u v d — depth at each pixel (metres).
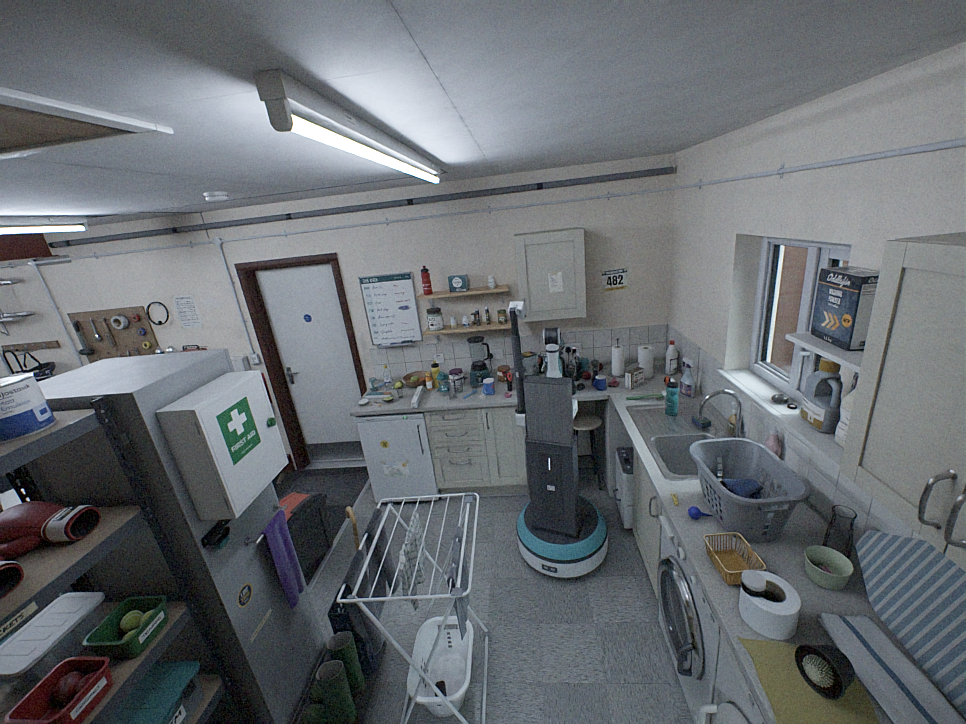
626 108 1.327
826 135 1.489
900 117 1.200
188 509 1.469
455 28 0.639
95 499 1.458
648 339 3.353
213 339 3.647
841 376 1.507
